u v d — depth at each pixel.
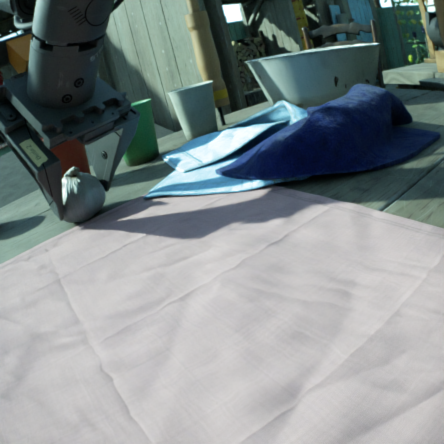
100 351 0.151
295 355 0.127
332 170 0.264
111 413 0.117
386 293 0.142
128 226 0.279
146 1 1.262
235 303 0.164
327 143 0.263
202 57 0.520
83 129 0.243
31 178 1.126
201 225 0.249
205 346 0.143
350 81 0.484
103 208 0.339
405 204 0.209
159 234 0.251
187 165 0.379
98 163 0.322
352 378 0.109
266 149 0.284
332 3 4.865
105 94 0.266
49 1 0.170
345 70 0.470
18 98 0.231
